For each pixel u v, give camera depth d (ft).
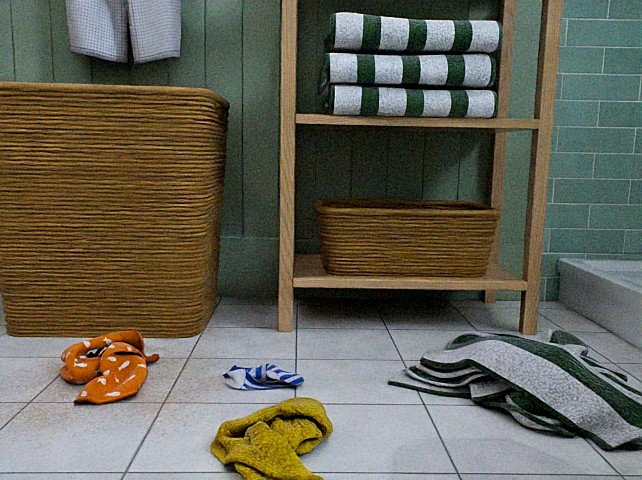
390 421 2.854
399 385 3.270
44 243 3.872
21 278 3.918
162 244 3.899
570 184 5.154
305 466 2.430
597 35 4.977
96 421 2.794
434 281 4.177
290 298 4.181
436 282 4.178
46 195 3.814
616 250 5.252
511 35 4.838
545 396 2.814
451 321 4.593
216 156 4.271
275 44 4.920
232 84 4.957
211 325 4.352
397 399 3.111
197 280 4.009
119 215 3.857
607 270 5.105
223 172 4.738
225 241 5.125
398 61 3.885
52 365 3.497
